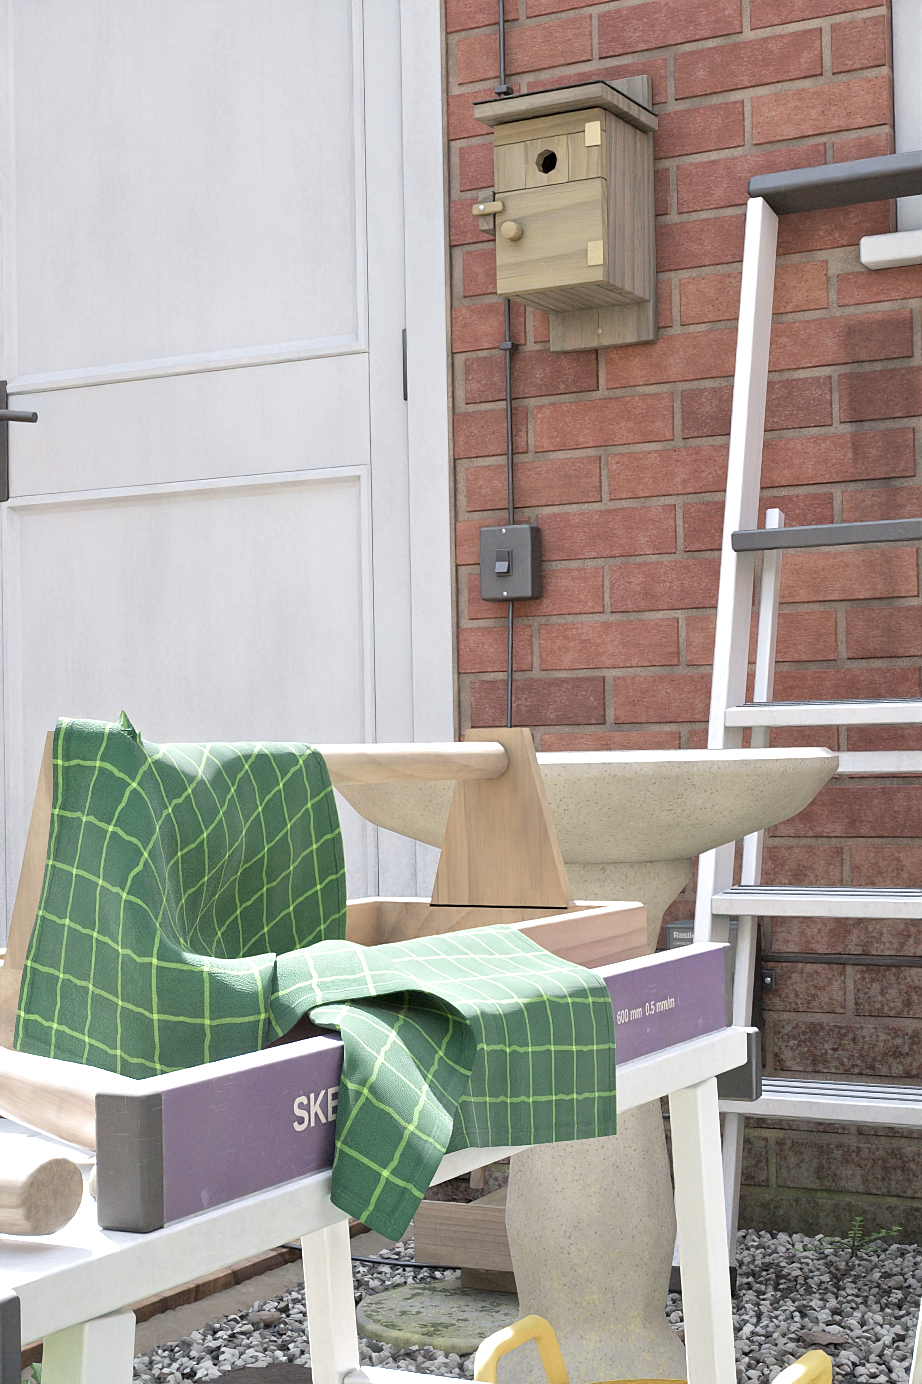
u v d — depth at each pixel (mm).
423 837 1800
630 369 2817
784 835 2706
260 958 960
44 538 3302
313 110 3080
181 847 1015
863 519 2664
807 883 2690
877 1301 2365
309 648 3068
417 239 2971
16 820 3311
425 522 2957
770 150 2733
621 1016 1149
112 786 980
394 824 1787
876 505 2656
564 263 2675
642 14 2817
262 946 1132
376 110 3020
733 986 2668
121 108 3245
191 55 3184
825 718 2420
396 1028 931
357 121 3030
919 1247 2596
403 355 2980
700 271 2776
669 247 2794
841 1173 2663
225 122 3153
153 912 951
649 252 2781
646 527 2803
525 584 2845
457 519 2940
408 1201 861
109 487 3233
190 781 1033
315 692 3062
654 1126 1841
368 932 1397
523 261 2703
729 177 2756
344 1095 880
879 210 2660
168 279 3198
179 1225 785
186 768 1035
